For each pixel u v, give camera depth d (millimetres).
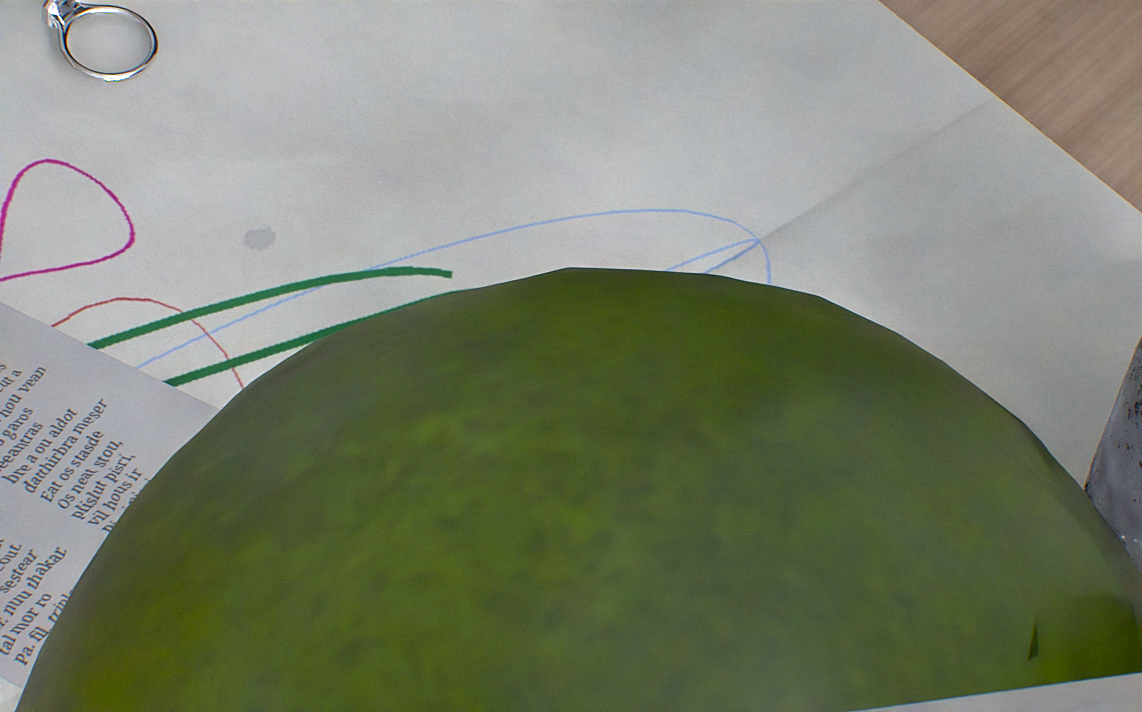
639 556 110
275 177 470
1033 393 454
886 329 137
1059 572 122
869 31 513
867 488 117
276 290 452
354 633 111
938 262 473
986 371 456
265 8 500
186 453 131
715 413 117
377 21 501
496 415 118
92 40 489
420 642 110
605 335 124
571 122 487
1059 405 453
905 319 463
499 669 108
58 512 415
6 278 448
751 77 501
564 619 108
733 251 469
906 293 467
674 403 118
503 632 108
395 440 118
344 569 113
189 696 114
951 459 123
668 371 120
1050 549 123
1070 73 511
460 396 120
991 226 480
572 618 108
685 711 106
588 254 465
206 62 488
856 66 506
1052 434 448
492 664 108
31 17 492
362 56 494
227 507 121
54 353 437
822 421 119
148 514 127
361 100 486
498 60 497
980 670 113
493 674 108
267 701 112
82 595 129
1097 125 502
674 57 502
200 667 114
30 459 421
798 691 108
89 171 466
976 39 515
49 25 488
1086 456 446
